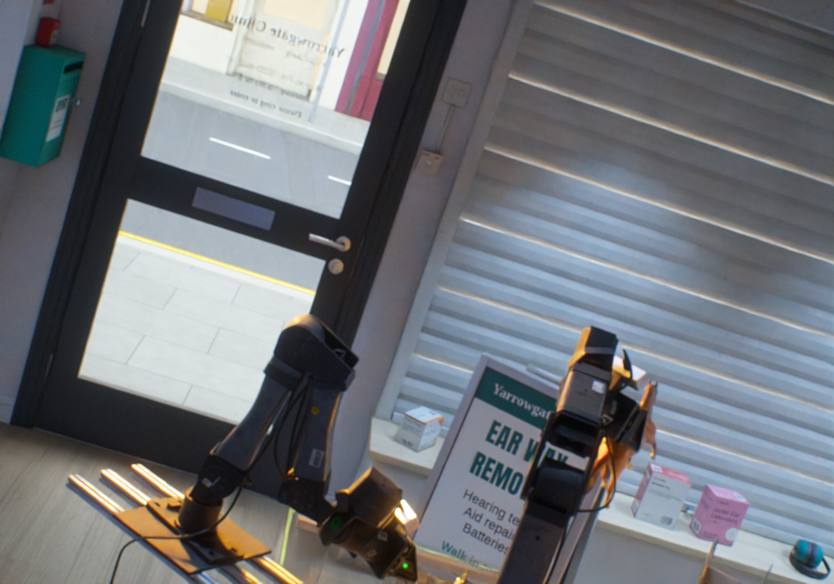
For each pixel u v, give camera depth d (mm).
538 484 1656
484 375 3805
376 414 4407
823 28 3992
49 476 4184
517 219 4282
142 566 3824
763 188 4288
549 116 4212
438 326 4352
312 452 1955
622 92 4203
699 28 4165
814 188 4284
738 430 4474
